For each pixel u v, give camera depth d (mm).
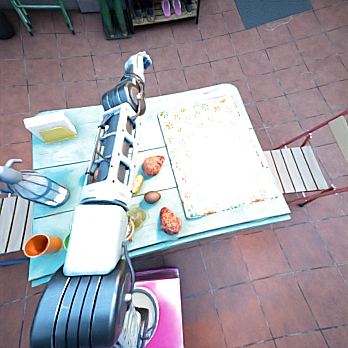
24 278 1495
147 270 1384
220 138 1053
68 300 298
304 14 2430
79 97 2036
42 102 2000
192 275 1503
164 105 1126
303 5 2467
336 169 1817
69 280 316
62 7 2141
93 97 2042
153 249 883
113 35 2286
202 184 959
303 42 2306
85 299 298
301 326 1431
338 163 1837
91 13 2400
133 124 486
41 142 1027
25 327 1409
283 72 2181
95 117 1087
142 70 571
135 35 2327
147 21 2266
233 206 925
